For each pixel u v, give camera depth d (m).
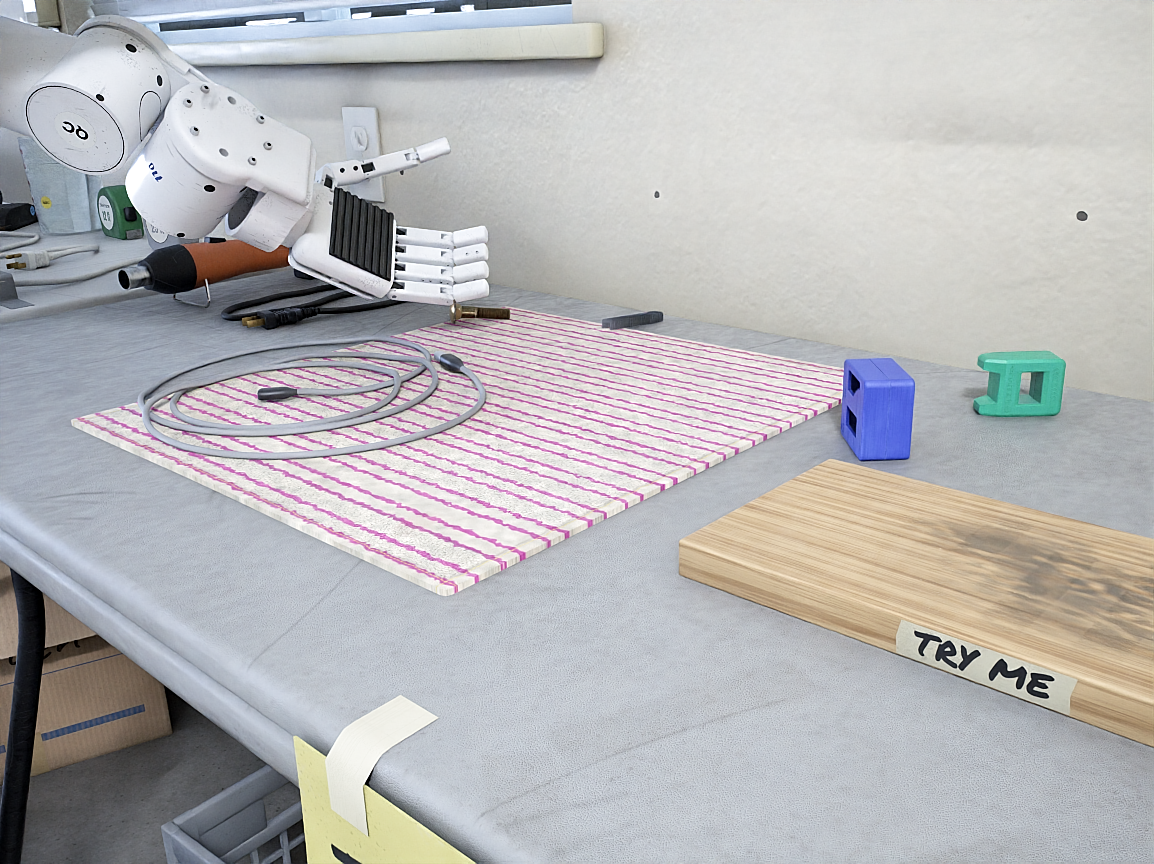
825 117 0.931
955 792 0.373
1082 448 0.672
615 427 0.726
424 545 0.563
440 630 0.488
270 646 0.479
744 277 1.032
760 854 0.348
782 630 0.478
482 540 0.566
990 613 0.448
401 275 0.934
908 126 0.882
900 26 0.865
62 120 0.779
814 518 0.542
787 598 0.488
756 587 0.498
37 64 0.770
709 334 0.960
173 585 0.538
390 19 1.440
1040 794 0.370
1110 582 0.470
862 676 0.442
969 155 0.854
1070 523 0.527
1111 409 0.739
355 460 0.683
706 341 0.938
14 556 0.635
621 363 0.869
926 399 0.771
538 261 1.221
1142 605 0.451
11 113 0.783
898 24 0.865
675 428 0.720
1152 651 0.417
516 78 1.171
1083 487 0.615
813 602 0.478
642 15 1.035
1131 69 0.759
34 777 1.600
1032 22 0.796
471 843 0.367
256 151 0.814
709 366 0.853
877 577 0.481
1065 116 0.797
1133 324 0.802
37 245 1.545
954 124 0.855
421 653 0.470
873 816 0.363
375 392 0.817
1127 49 0.758
